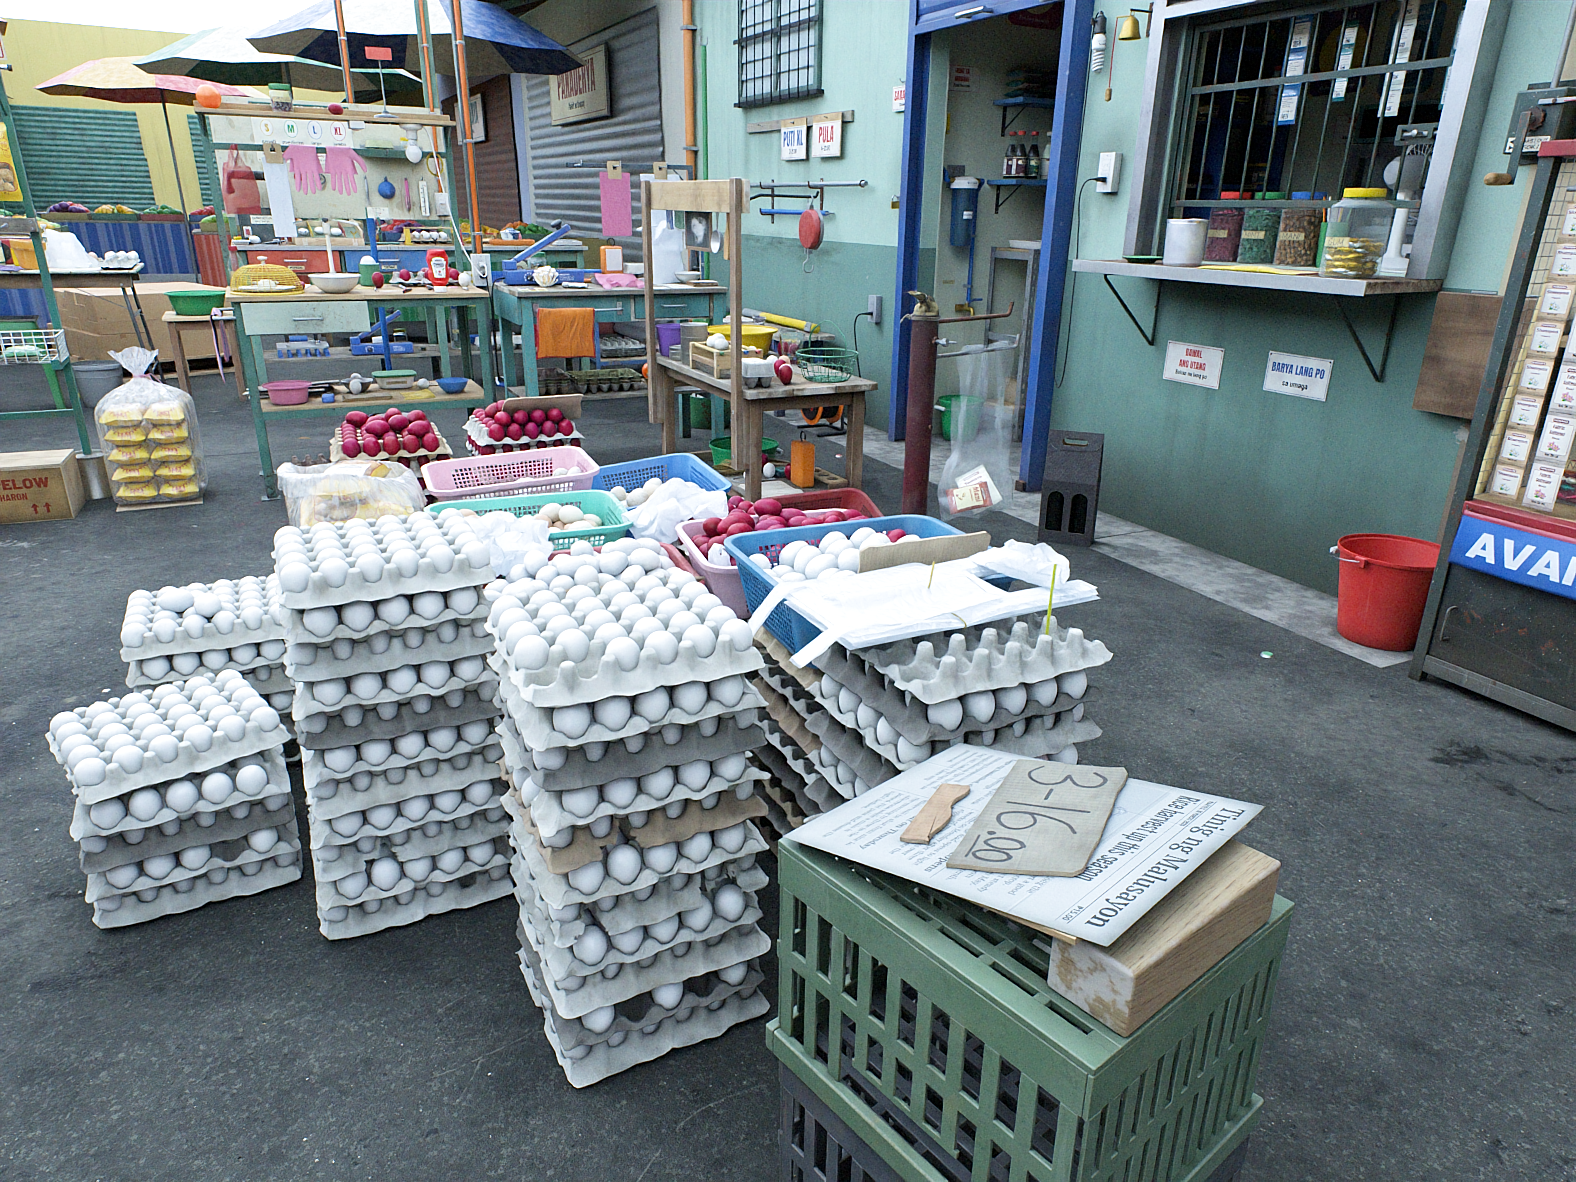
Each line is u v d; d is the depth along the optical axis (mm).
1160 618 2919
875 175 4993
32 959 1562
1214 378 3377
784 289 6021
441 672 1533
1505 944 1645
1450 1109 1343
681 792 1270
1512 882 1797
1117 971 753
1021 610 1318
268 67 9628
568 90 8900
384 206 6088
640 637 1243
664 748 1252
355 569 1455
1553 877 1813
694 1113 1312
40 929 1625
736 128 6279
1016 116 4759
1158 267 3134
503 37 6717
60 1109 1311
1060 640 1332
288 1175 1225
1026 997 802
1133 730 2290
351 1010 1470
